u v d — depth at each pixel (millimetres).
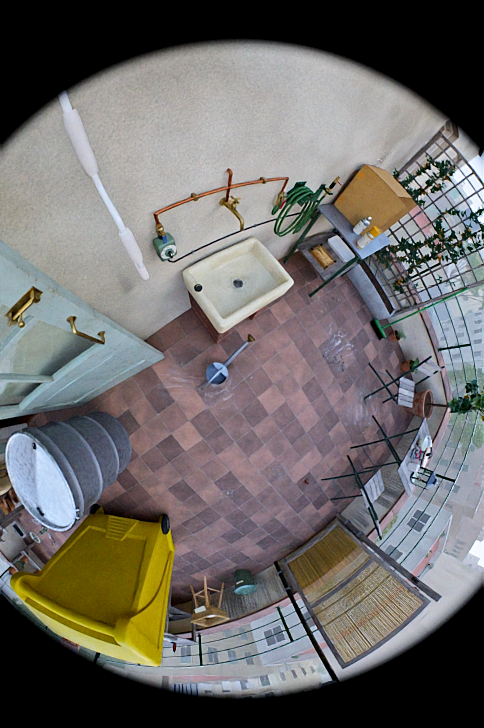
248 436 1551
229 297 1050
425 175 751
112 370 1010
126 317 973
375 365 1873
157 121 161
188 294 1286
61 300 296
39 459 512
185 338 1518
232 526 1453
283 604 921
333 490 1669
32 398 565
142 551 827
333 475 1677
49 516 472
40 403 684
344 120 244
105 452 964
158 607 503
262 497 1529
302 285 1758
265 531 1505
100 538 806
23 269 155
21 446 487
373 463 1795
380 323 1948
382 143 363
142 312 1062
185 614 918
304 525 1582
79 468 663
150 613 389
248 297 1070
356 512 1529
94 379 948
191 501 1414
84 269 471
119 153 198
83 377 809
